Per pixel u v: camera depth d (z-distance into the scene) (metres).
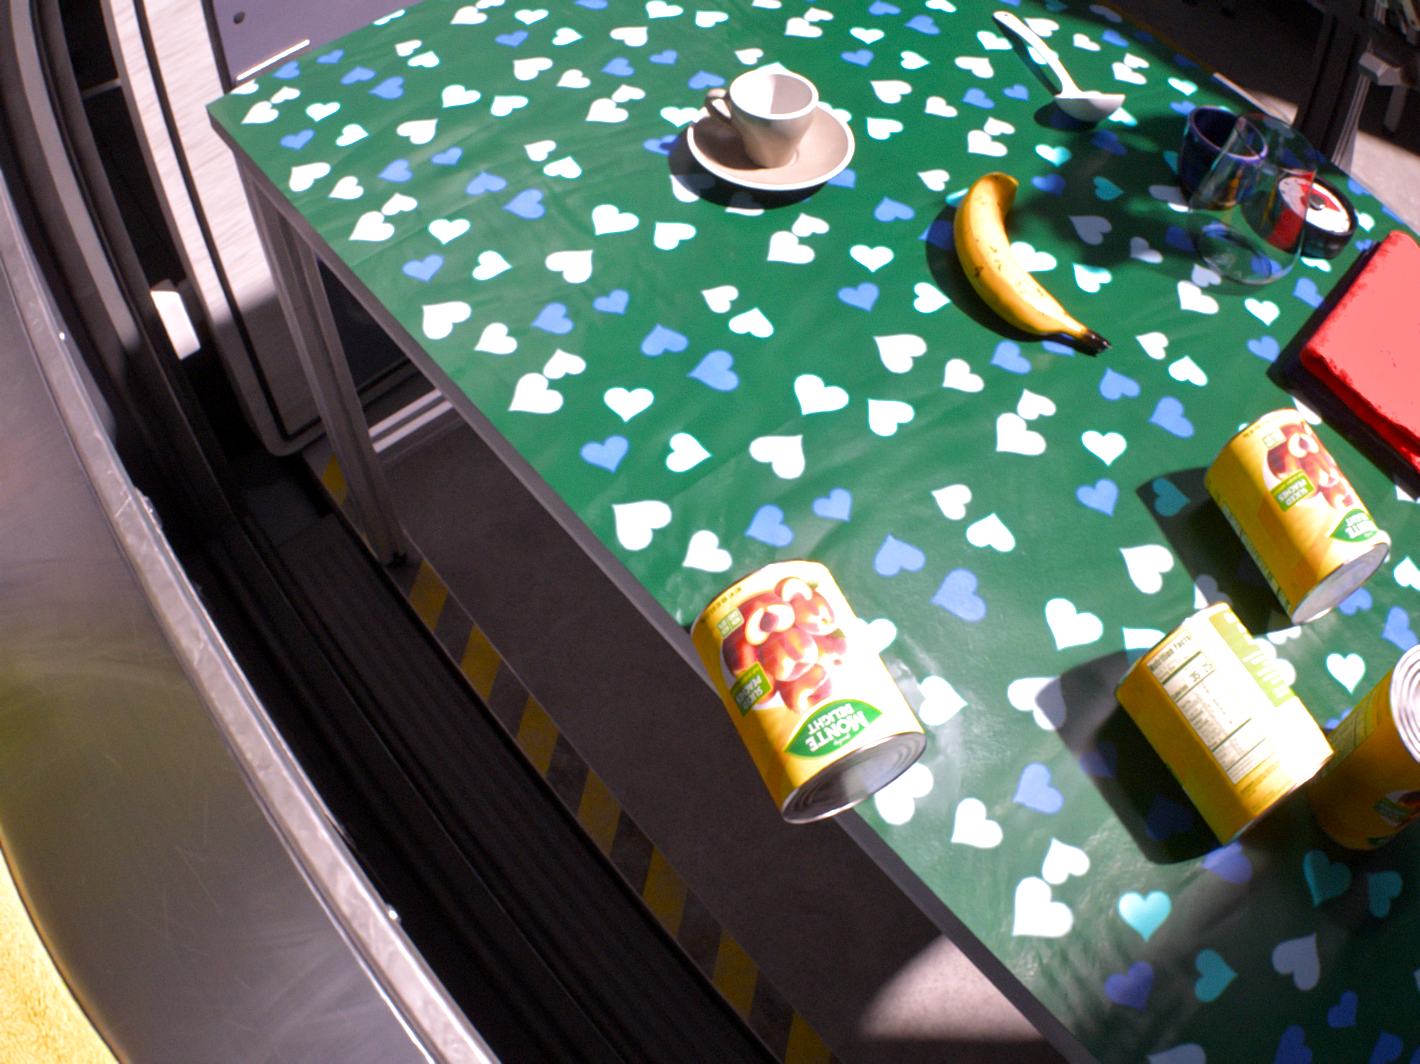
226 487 1.437
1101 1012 0.511
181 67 1.022
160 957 0.276
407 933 1.219
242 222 1.229
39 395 0.380
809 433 0.693
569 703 1.376
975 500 0.669
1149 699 0.548
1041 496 0.672
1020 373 0.723
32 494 0.356
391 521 1.396
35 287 0.412
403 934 0.293
